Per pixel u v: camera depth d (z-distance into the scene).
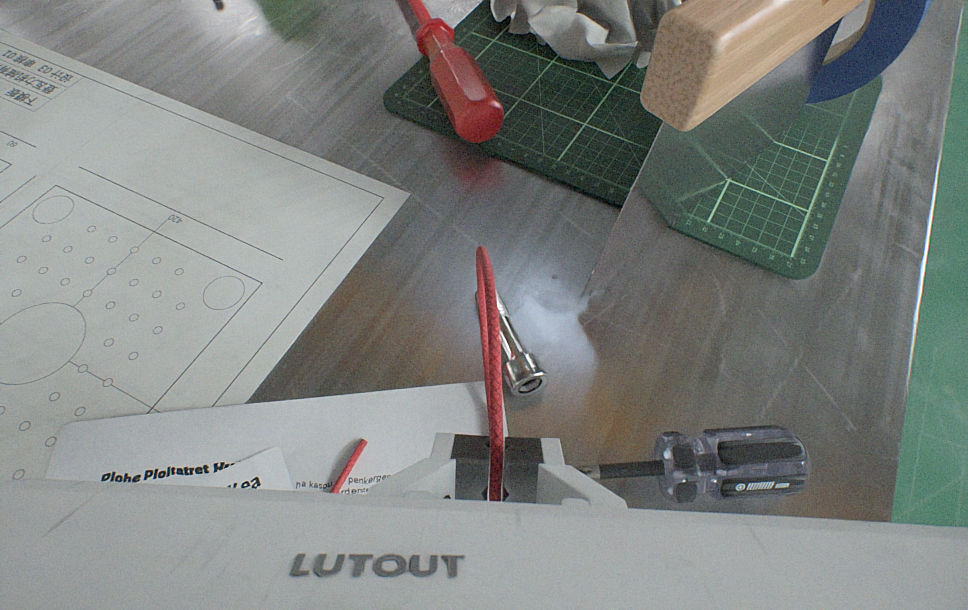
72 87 0.412
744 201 0.358
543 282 0.327
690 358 0.302
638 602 0.084
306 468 0.269
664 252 0.339
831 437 0.280
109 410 0.283
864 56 0.353
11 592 0.082
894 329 0.313
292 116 0.399
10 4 0.466
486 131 0.364
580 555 0.094
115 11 0.464
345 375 0.295
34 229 0.343
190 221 0.348
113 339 0.304
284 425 0.280
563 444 0.277
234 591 0.083
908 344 0.308
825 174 0.371
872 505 0.263
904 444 1.130
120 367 0.296
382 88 0.416
